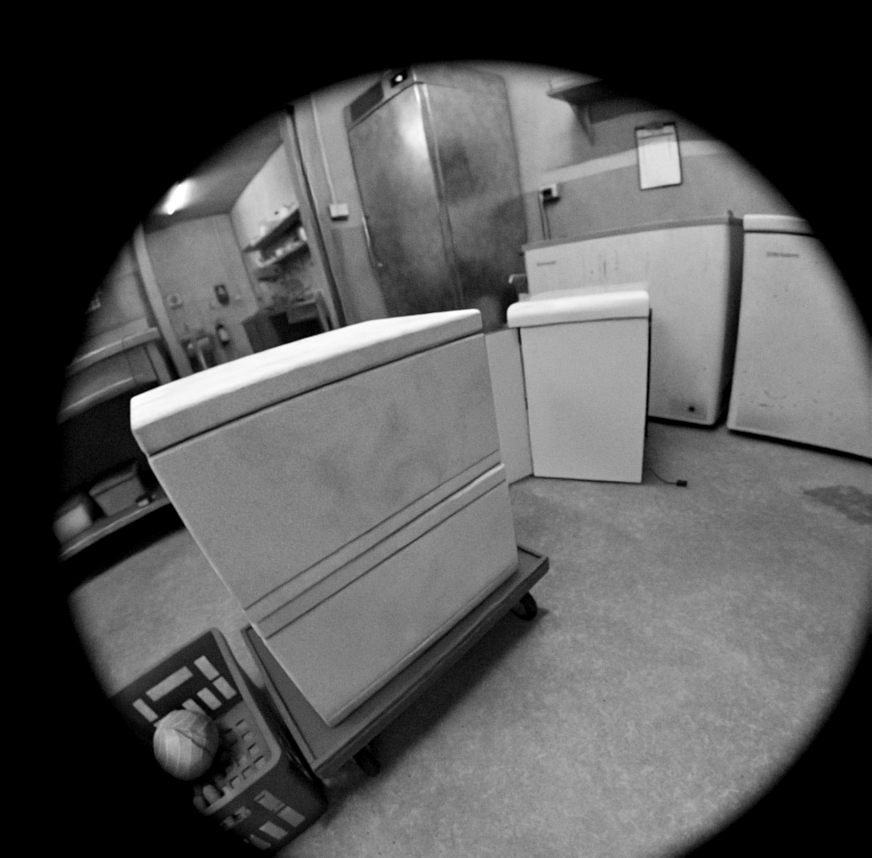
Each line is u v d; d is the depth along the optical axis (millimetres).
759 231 1086
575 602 918
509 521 751
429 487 583
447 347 539
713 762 553
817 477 1152
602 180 1861
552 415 1305
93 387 1176
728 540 997
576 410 1261
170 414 322
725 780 521
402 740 692
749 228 1089
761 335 1233
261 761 677
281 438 405
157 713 661
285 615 467
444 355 539
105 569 1418
